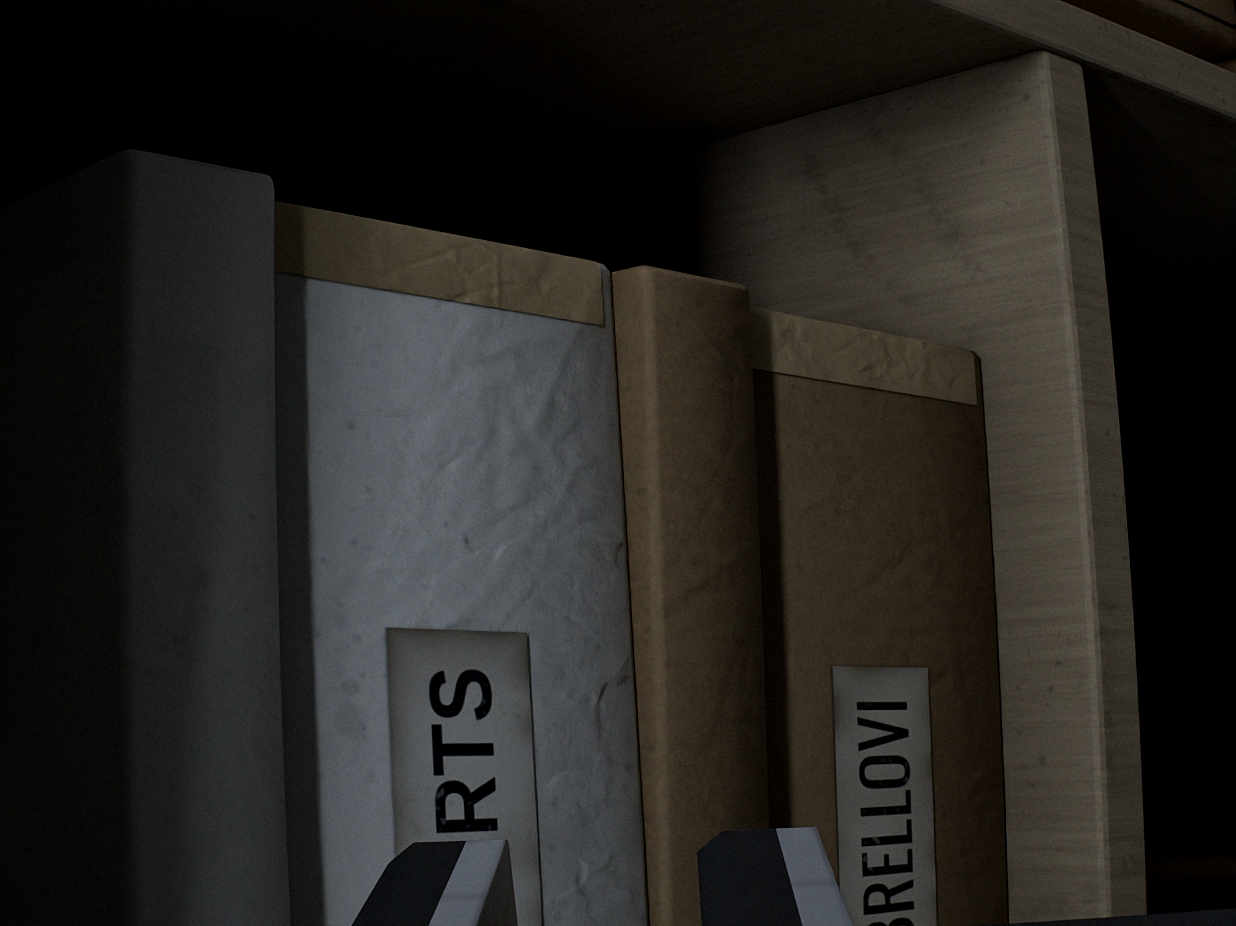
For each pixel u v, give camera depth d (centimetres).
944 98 51.7
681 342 42.1
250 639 34.1
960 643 47.3
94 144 56.7
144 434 33.6
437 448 38.3
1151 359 88.1
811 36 48.9
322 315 37.2
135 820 31.8
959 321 50.5
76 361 34.8
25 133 55.4
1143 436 76.1
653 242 58.7
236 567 34.2
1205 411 74.4
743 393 43.1
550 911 37.6
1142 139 57.6
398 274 38.6
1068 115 49.8
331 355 37.1
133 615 32.7
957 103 51.4
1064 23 50.3
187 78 51.2
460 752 37.0
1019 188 49.7
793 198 55.0
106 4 45.7
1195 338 86.6
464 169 60.3
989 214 50.2
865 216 53.1
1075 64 50.5
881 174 52.9
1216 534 73.2
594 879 38.5
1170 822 84.1
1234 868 62.7
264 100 53.2
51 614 34.3
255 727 33.7
